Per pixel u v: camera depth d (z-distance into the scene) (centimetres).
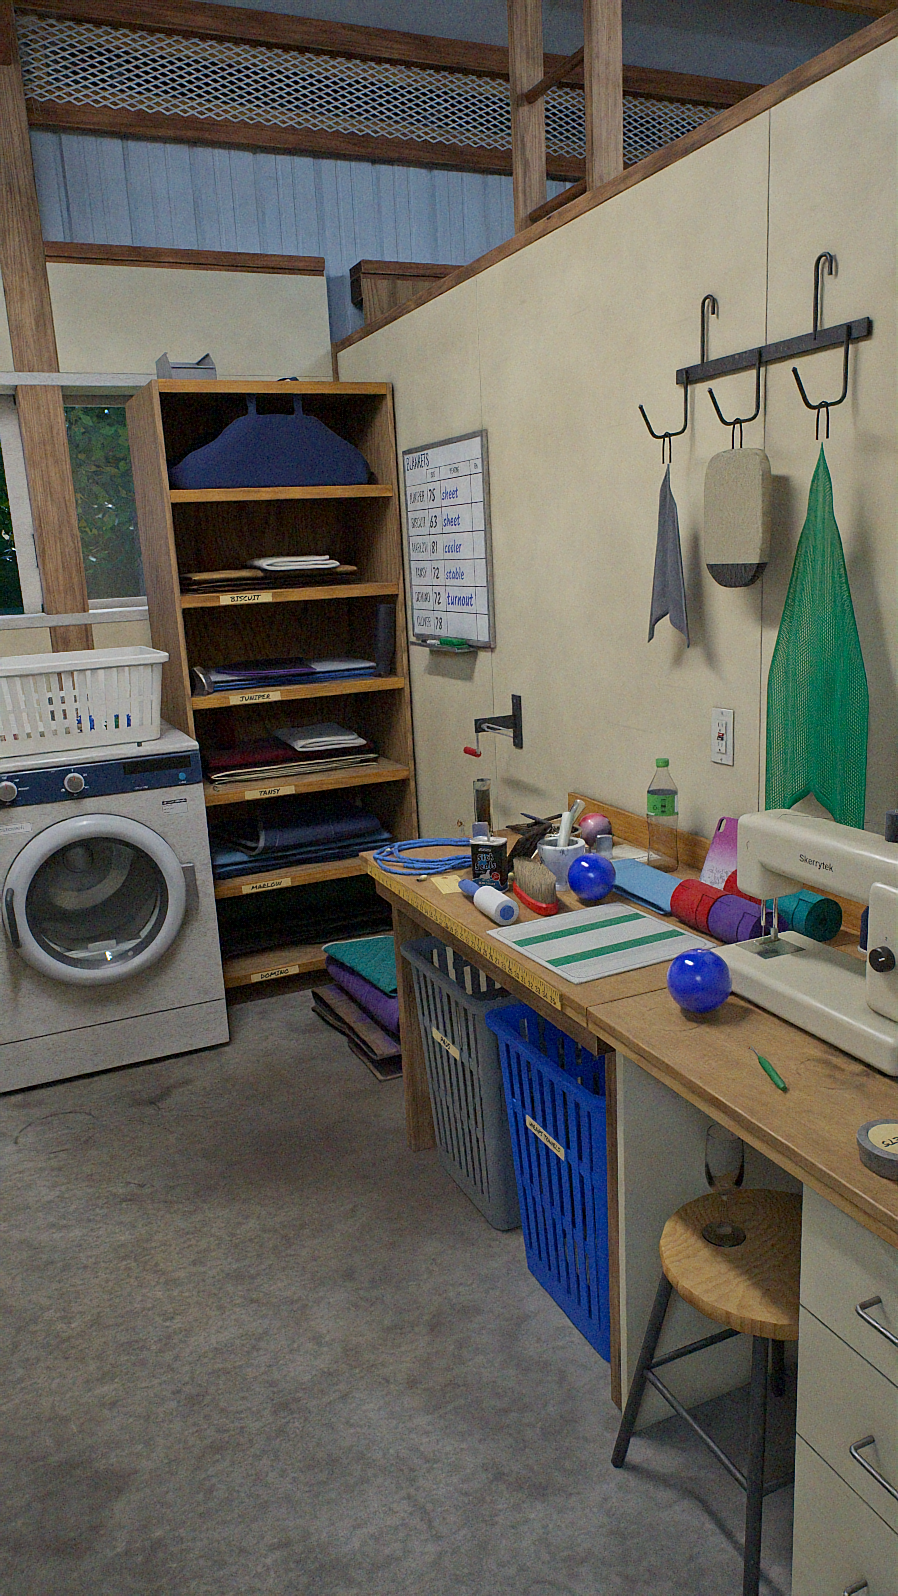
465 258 432.9
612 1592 161.0
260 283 385.9
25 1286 236.5
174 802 324.5
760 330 199.6
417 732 381.3
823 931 192.2
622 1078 173.3
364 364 378.2
